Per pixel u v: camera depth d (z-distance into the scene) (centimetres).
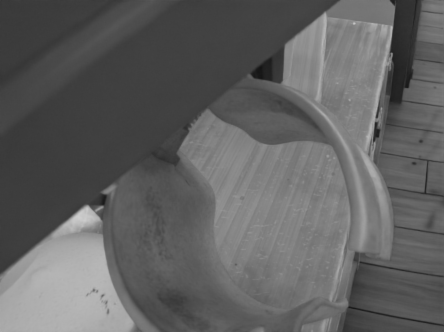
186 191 9.6
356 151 6.8
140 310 5.6
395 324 86.7
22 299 14.6
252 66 5.0
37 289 14.9
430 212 116.1
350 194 6.0
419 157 135.1
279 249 27.7
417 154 136.3
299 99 7.3
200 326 6.1
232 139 37.1
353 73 45.5
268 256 27.1
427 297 92.5
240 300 8.5
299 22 5.3
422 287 95.1
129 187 7.6
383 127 135.4
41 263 16.0
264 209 30.7
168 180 9.0
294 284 25.3
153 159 9.0
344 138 6.8
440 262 101.3
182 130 9.9
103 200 7.1
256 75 10.7
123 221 7.1
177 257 7.9
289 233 28.9
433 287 94.9
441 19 209.6
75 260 16.6
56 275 15.6
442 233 109.5
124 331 15.4
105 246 6.3
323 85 43.8
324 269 26.3
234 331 6.1
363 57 48.0
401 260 102.6
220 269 9.4
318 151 36.1
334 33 52.2
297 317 6.2
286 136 11.1
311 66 40.2
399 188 124.4
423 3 223.3
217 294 7.8
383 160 134.5
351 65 46.7
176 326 5.8
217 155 35.4
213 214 10.5
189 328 5.9
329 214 30.5
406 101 159.5
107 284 16.3
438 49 187.8
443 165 131.6
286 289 24.9
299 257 27.1
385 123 149.4
